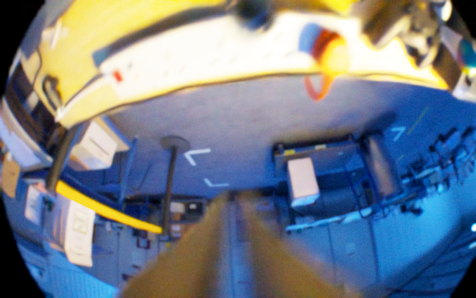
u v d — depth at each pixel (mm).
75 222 687
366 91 1272
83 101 217
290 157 1762
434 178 2350
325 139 1883
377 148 1636
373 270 2322
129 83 181
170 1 131
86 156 1050
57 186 399
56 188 382
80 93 200
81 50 139
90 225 826
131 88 188
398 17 102
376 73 220
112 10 114
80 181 2587
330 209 3260
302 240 3001
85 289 2978
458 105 1237
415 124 1702
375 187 1406
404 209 3519
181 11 145
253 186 2938
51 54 110
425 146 2359
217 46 161
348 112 1508
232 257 2958
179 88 237
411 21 97
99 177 2403
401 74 217
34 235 1609
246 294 2505
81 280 3077
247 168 2340
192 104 1326
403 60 191
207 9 149
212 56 171
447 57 119
